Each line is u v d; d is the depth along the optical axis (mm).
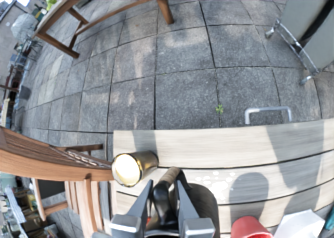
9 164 99
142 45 1102
